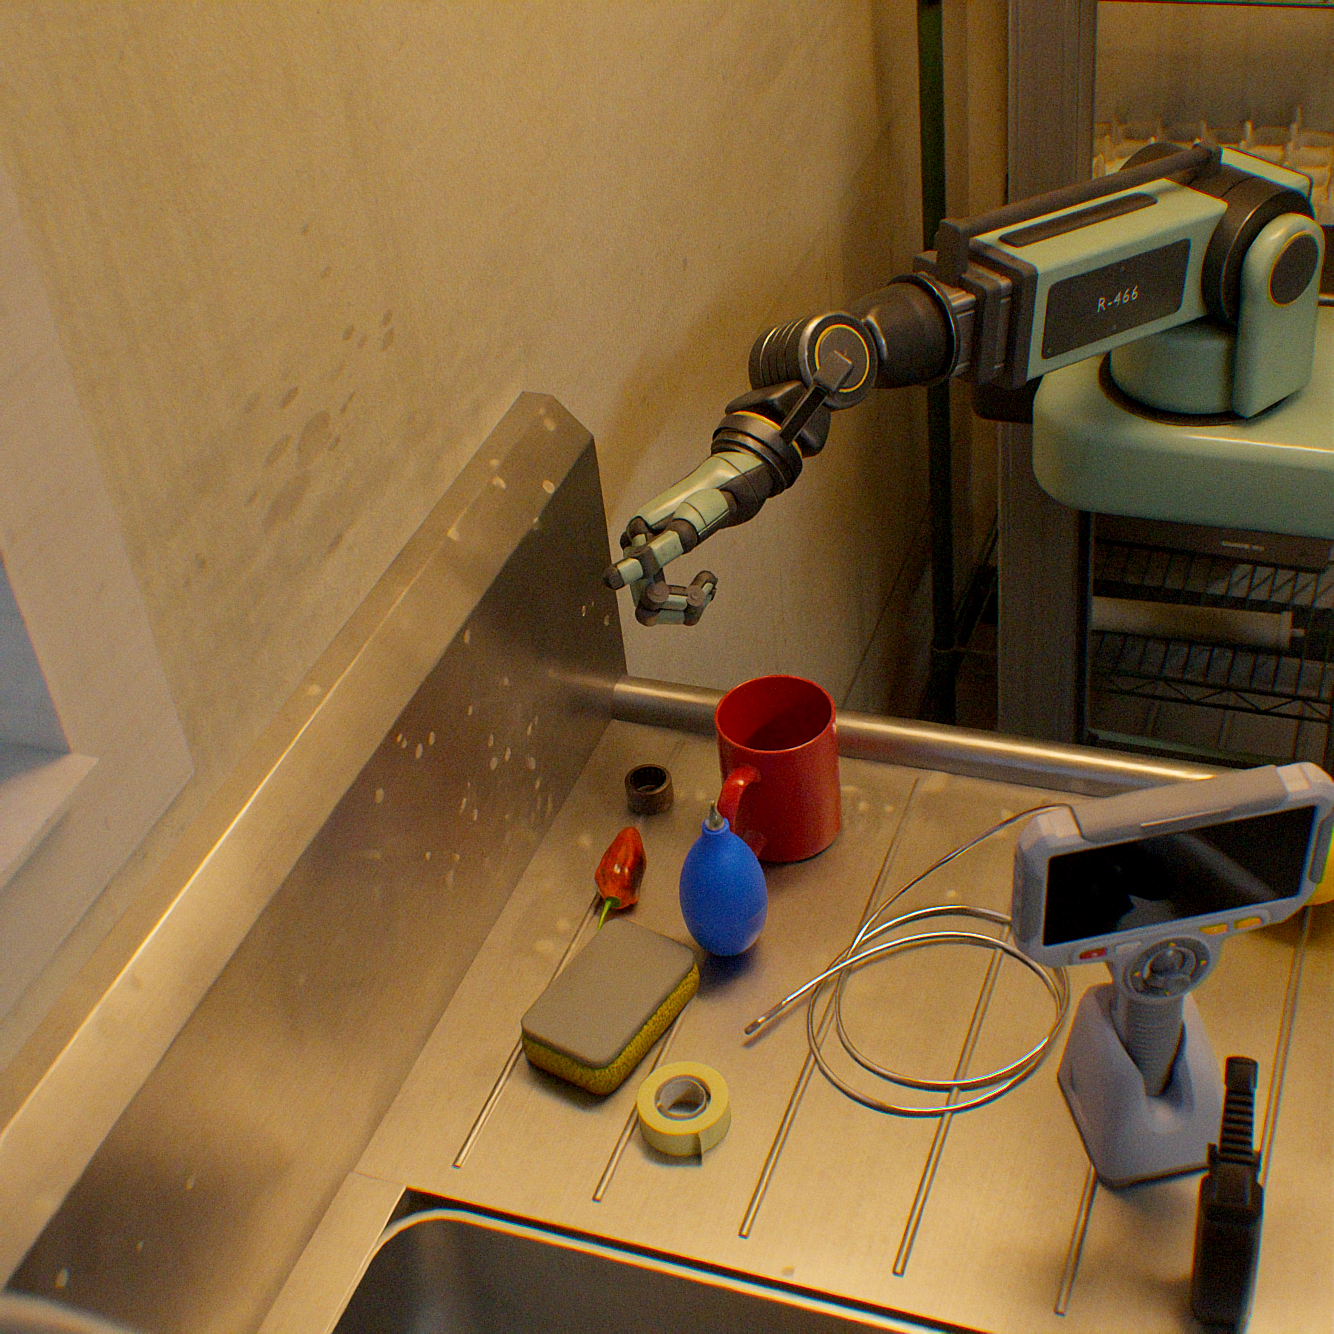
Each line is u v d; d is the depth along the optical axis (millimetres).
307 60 1103
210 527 1075
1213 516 1702
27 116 895
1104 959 1084
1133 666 2914
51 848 975
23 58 887
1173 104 2473
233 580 1103
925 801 1428
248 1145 1101
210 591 1084
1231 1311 1064
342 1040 1188
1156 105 2481
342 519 1207
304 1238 1177
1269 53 2397
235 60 1039
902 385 1482
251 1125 1101
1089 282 1525
